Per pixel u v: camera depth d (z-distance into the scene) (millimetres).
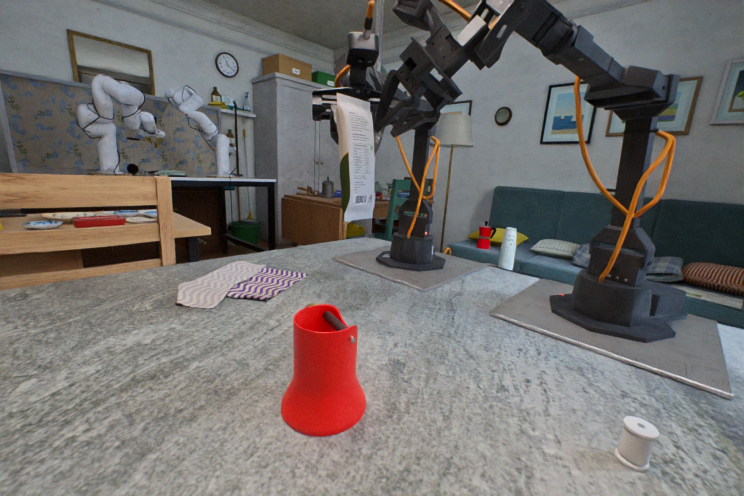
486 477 309
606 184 2715
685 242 2256
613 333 592
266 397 397
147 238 926
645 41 2438
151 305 624
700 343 586
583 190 2834
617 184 620
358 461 318
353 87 541
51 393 383
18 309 578
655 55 2410
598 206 2590
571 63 470
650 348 557
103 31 3007
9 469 289
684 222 2253
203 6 3457
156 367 441
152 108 2926
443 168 3768
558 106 2873
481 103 3362
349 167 490
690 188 2370
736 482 320
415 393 421
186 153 3196
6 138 2315
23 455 303
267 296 677
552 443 354
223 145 2491
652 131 551
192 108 2333
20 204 733
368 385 431
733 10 2126
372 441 342
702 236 2197
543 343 569
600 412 406
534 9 379
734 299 1738
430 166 3887
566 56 447
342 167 493
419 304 706
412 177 879
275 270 869
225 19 3660
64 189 771
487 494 293
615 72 479
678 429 385
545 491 299
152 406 372
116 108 2744
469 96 3442
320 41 4330
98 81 1789
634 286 617
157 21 3269
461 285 844
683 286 1929
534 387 447
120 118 2776
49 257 1027
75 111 2566
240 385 416
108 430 336
